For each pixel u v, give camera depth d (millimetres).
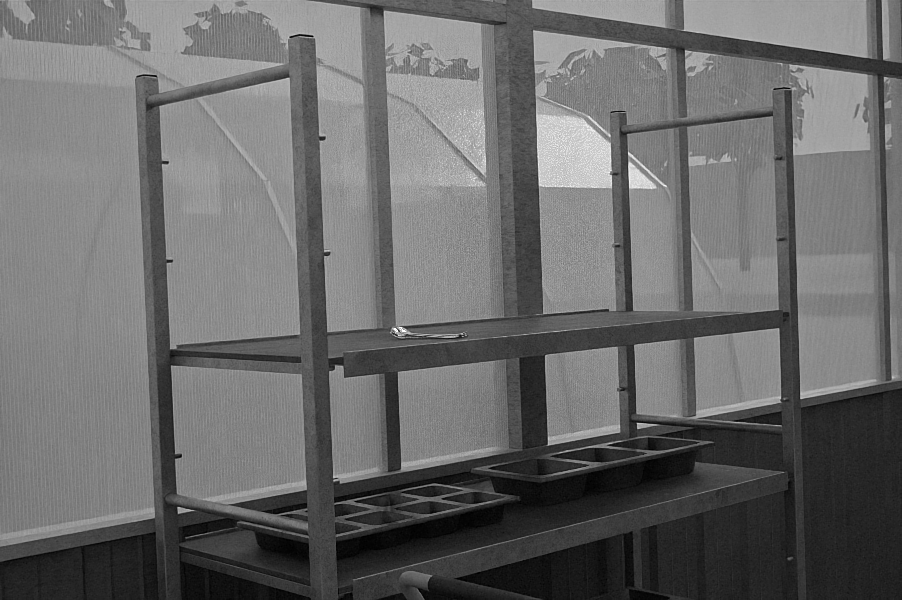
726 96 4134
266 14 2935
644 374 3851
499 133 3430
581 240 3661
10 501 2525
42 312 2570
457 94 3336
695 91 4023
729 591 4088
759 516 4201
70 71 2612
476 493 2821
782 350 3219
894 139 4859
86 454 2634
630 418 3596
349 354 2258
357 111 3113
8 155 2523
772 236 4309
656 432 3803
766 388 4283
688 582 3944
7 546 2465
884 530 4743
